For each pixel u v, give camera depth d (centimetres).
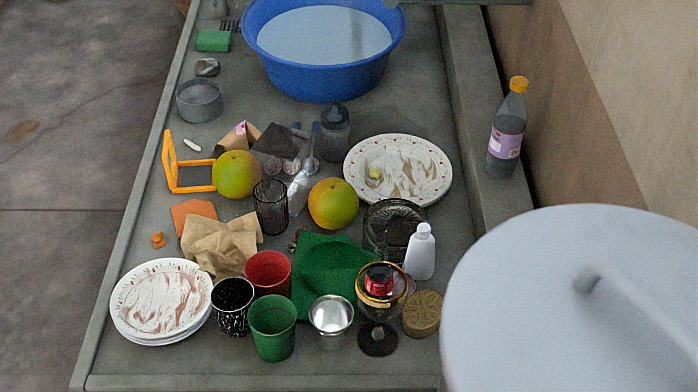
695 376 46.9
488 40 168.5
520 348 48.4
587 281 50.6
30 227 241.4
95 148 271.6
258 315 113.4
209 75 170.0
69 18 339.9
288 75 156.7
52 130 279.0
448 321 49.9
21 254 232.7
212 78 170.8
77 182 257.8
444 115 161.6
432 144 148.7
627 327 49.4
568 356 47.9
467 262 53.9
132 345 116.1
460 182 145.5
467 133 143.3
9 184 256.5
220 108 159.4
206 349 115.7
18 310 216.6
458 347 48.3
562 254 54.7
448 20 174.8
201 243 129.5
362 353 115.6
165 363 113.7
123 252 128.8
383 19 172.4
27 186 255.9
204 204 139.2
